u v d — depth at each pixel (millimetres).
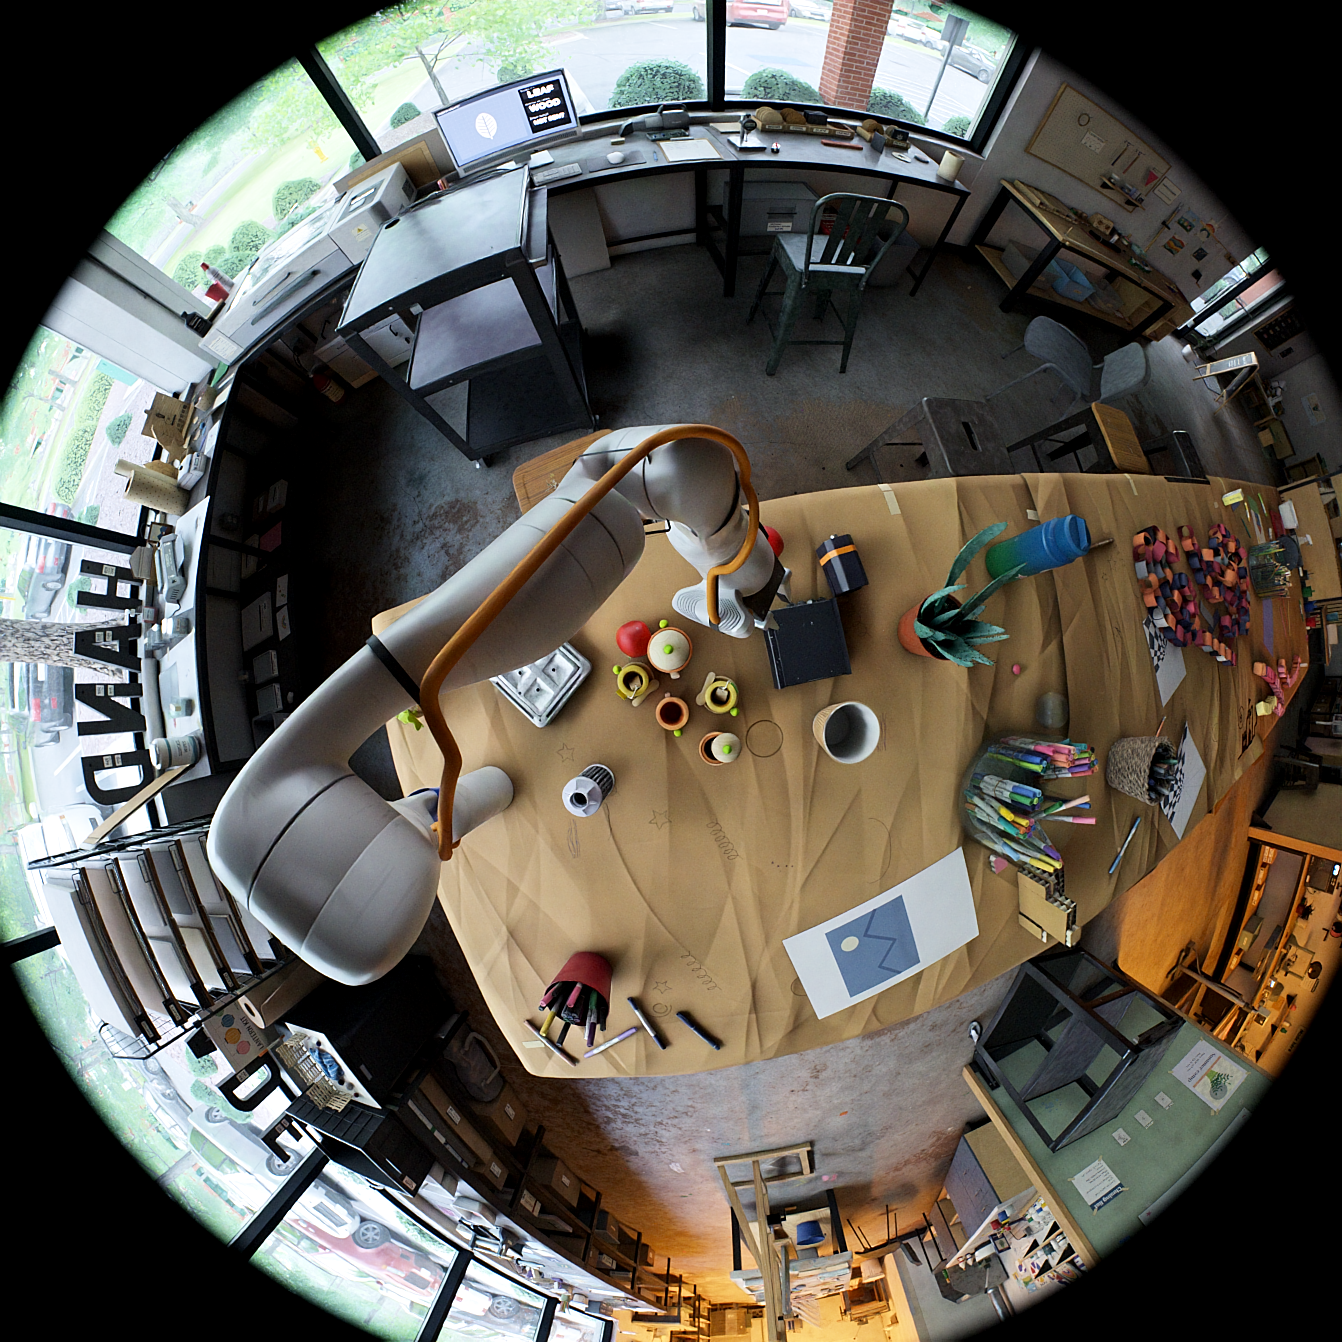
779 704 748
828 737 740
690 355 1673
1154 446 1112
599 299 1701
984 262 1592
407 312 1472
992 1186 836
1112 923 1507
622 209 1363
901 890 730
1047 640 721
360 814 141
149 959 382
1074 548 484
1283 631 612
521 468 1035
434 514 1718
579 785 639
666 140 828
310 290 838
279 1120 607
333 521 1753
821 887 740
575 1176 1633
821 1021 733
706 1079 1625
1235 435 1388
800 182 1115
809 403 1646
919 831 732
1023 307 1578
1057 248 892
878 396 1631
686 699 756
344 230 665
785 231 1325
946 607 627
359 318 653
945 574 735
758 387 1657
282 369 1475
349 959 108
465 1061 1502
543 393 1503
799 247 1048
